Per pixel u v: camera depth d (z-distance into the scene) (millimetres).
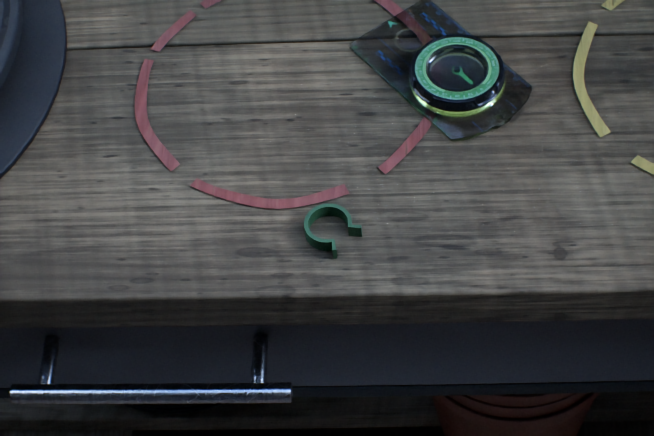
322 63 883
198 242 811
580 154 829
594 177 818
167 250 809
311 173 834
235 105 868
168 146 853
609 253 788
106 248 813
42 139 863
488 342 881
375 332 875
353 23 901
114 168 846
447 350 889
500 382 919
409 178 827
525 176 822
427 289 782
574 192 813
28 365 918
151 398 859
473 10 900
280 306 794
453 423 1218
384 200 819
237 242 809
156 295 792
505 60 874
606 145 831
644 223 798
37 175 847
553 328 867
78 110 874
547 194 814
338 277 791
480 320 800
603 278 778
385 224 809
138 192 834
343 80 874
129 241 814
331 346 889
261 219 817
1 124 866
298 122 857
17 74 889
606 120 842
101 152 854
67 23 918
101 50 902
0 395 953
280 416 1326
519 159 830
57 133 865
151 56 896
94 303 797
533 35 887
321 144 846
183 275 798
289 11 910
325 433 1474
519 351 888
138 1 925
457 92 844
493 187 819
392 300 786
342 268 794
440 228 805
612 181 816
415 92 853
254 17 909
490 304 787
